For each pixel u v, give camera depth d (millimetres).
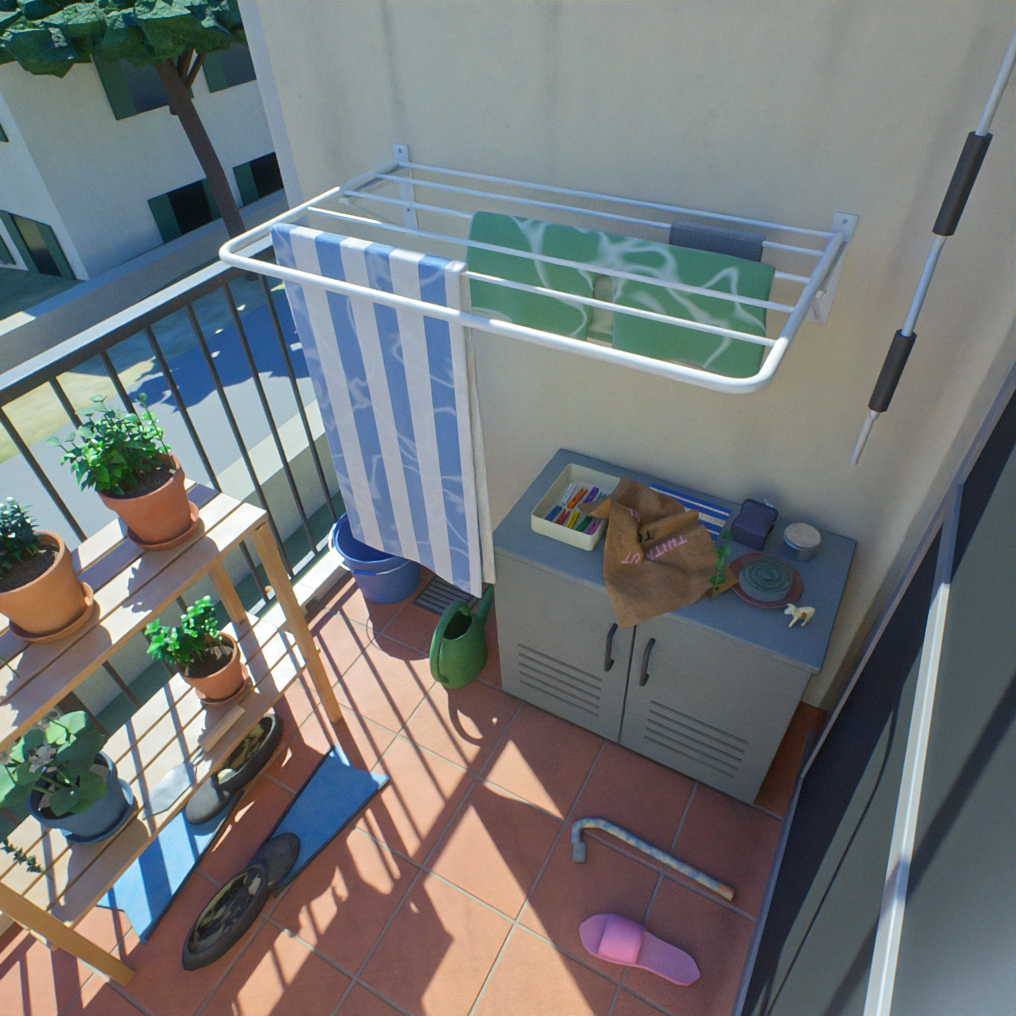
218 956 1490
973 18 914
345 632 2126
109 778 1345
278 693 1631
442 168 1396
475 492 1398
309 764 1823
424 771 1803
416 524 1528
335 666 2039
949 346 1178
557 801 1740
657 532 1490
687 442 1561
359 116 1438
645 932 1510
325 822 1707
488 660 2043
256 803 1751
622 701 1670
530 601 1589
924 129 1011
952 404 1235
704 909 1558
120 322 1370
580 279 1166
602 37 1134
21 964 1507
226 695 1601
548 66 1202
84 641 1178
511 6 1170
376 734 1880
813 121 1069
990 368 1169
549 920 1549
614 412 1606
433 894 1592
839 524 1506
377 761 1826
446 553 1522
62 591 1142
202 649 1573
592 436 1684
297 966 1495
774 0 1000
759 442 1472
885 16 954
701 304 1090
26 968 1502
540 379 1649
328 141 1513
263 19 1403
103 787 1302
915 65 971
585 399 1623
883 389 926
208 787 1728
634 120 1190
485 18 1201
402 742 1862
